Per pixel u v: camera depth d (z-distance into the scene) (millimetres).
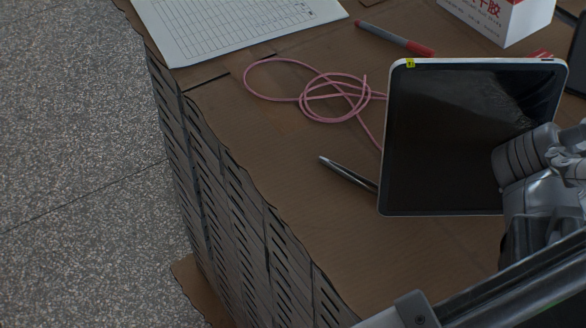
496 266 847
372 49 1114
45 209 2166
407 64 715
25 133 2383
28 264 2033
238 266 1548
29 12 2836
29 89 2528
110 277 2001
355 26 1152
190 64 1093
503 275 372
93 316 1919
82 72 2581
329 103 1036
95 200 2186
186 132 1438
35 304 1944
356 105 1020
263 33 1139
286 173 949
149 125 2395
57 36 2726
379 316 375
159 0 1205
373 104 1032
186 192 1672
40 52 2664
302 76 1075
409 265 851
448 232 882
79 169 2271
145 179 2238
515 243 565
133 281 1991
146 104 2462
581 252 364
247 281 1537
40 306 1940
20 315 1921
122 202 2179
